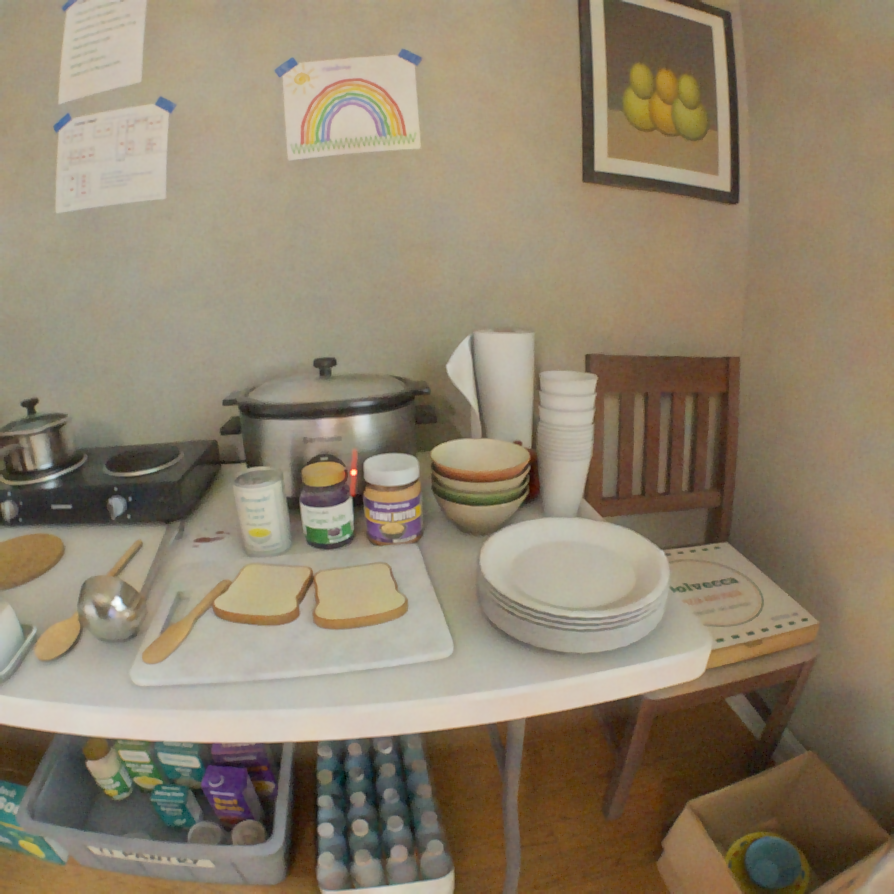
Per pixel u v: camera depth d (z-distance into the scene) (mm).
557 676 473
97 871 711
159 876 735
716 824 807
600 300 1130
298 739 433
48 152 799
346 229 990
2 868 614
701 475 1177
